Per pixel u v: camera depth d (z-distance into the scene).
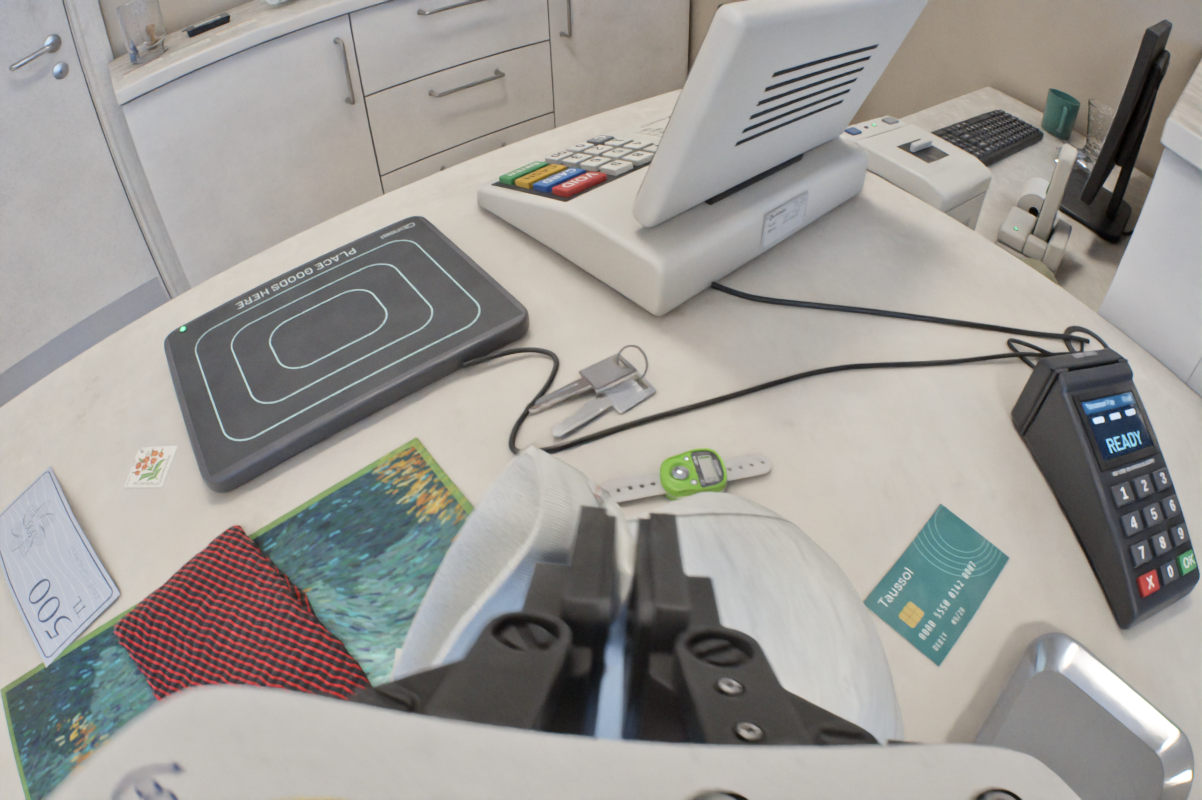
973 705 0.266
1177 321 0.389
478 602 0.132
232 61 1.221
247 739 0.051
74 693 0.278
